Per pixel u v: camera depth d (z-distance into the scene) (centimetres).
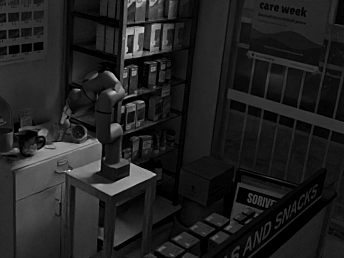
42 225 282.8
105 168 269.8
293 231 143.7
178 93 385.5
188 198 342.4
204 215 342.7
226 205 382.4
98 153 303.4
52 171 277.2
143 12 301.7
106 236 264.9
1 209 271.6
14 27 284.8
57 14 306.9
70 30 312.0
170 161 405.2
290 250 151.0
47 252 292.1
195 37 346.3
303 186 145.6
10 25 282.4
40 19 297.4
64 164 283.1
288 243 147.6
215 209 344.0
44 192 276.9
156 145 352.5
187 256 140.1
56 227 292.3
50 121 323.5
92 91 262.3
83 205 305.8
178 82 383.2
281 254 145.3
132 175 277.5
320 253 174.8
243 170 318.2
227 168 347.0
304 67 326.5
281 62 335.0
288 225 143.8
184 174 339.8
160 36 327.0
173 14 325.1
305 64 325.6
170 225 382.7
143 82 326.4
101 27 301.4
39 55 304.1
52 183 279.8
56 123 314.5
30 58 299.5
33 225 277.2
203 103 374.0
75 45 316.4
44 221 283.1
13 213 266.0
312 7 314.8
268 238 133.7
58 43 313.8
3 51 283.5
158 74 331.3
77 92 268.2
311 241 166.2
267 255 131.7
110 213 258.2
